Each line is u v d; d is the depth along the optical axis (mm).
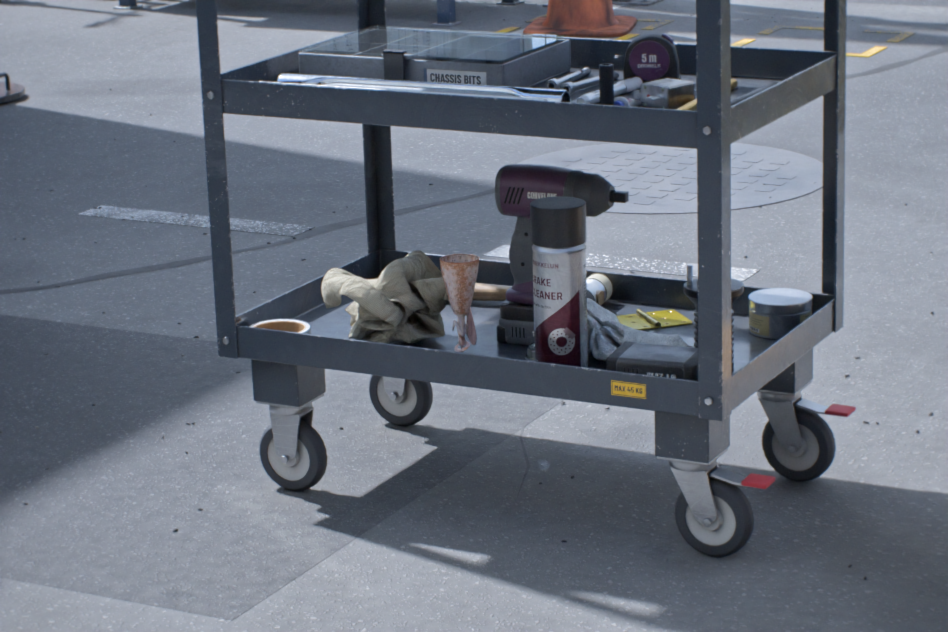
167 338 3939
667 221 4590
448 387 3640
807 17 6821
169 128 5596
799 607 2798
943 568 2897
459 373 2989
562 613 2803
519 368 2947
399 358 3025
